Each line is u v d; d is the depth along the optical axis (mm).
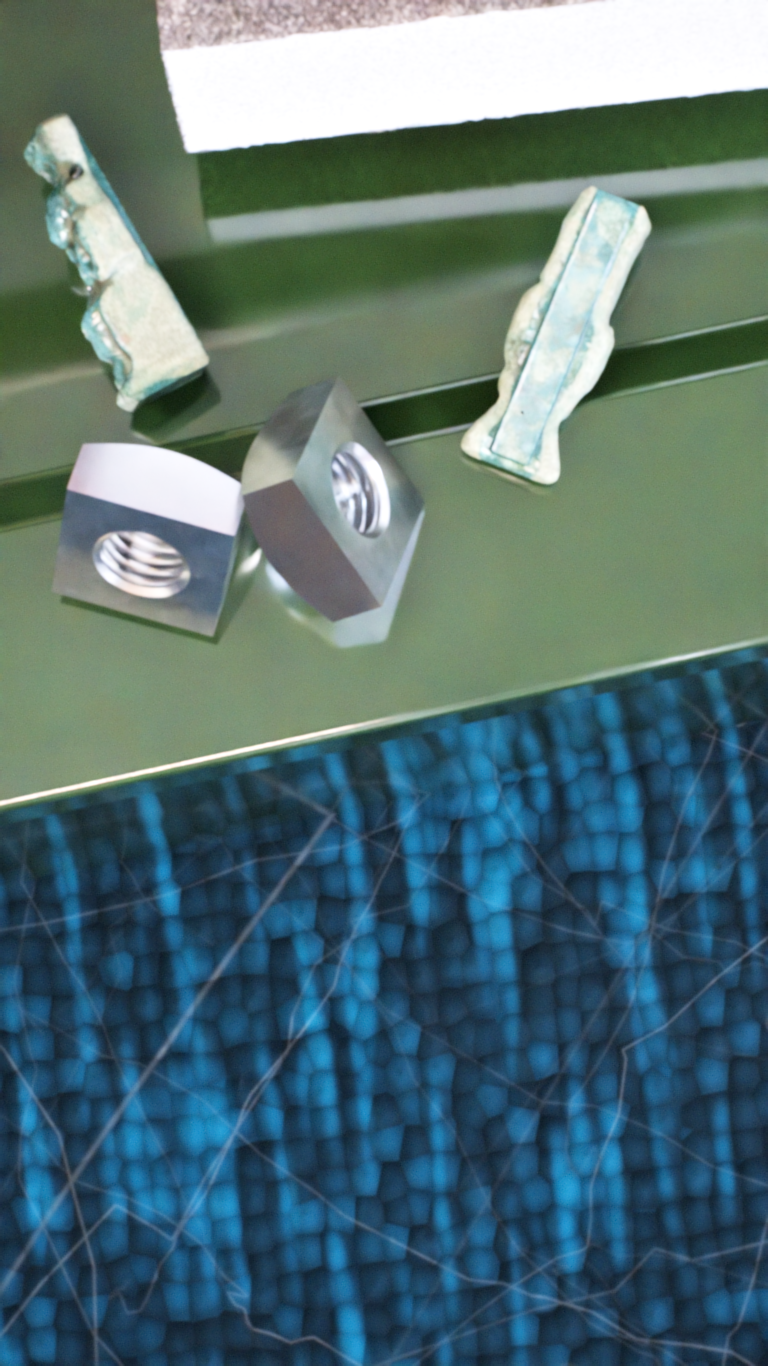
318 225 376
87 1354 461
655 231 376
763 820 468
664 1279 461
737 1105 464
